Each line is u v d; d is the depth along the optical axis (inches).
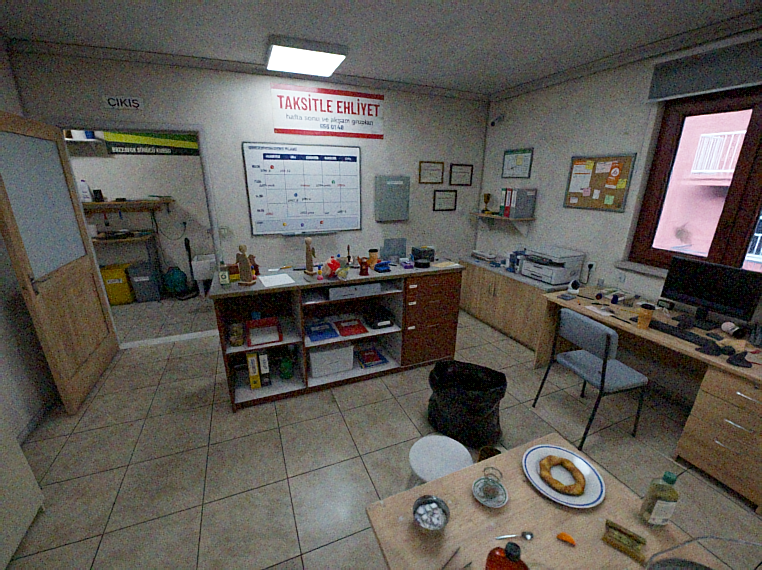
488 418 78.19
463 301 167.18
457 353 128.83
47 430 86.01
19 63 94.23
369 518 36.86
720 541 59.88
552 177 132.10
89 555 57.01
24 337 87.64
